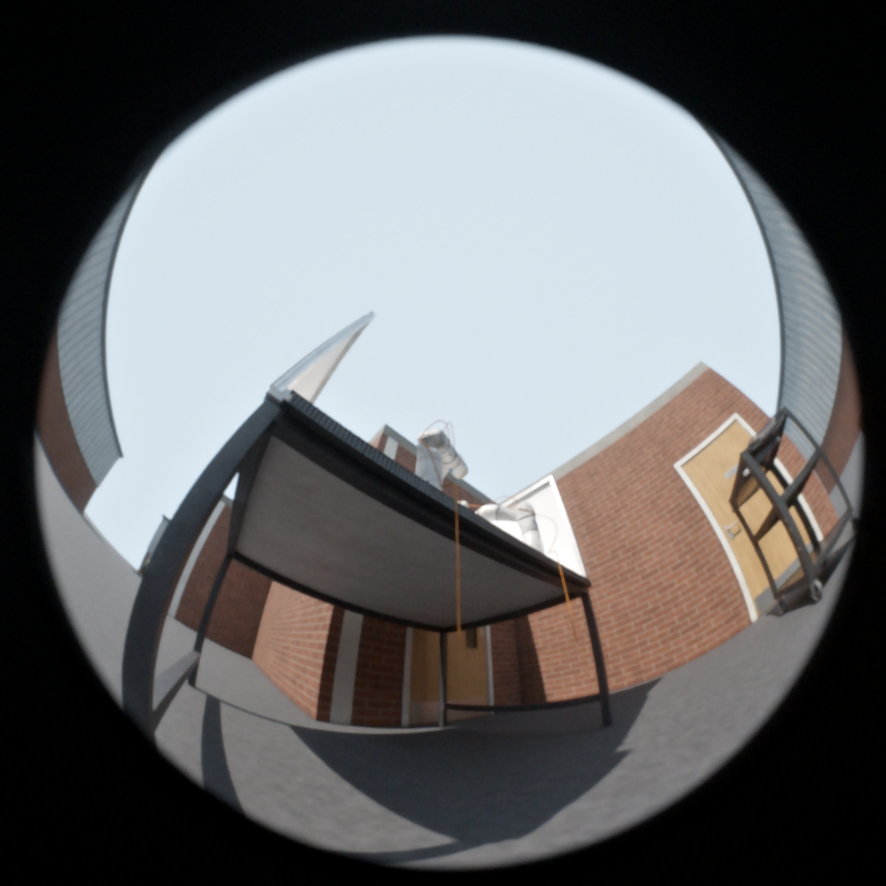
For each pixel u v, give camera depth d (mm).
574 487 3298
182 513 231
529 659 2276
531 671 2150
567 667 1912
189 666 304
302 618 1800
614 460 2999
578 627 2146
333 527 799
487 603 1340
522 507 1267
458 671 1793
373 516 746
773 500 520
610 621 1929
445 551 885
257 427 417
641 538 2195
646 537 2153
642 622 1664
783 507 444
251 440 393
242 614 3296
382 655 1479
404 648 1638
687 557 1659
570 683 1755
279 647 1890
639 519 2329
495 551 796
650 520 2213
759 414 1401
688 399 2397
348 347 1300
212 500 283
